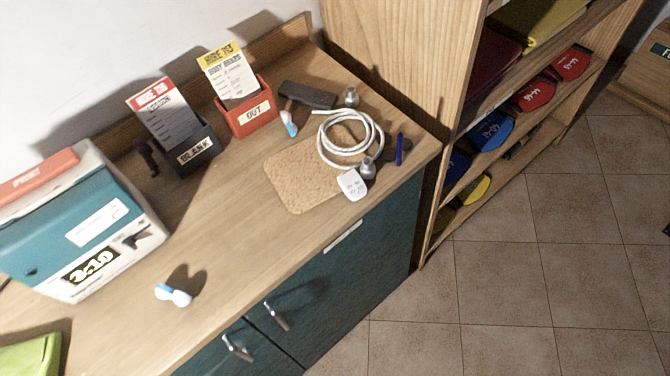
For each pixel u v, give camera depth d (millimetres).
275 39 937
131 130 837
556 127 1765
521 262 1618
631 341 1448
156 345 662
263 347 924
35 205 605
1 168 733
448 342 1485
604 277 1568
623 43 2058
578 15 1056
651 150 1841
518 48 962
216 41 857
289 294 825
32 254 592
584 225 1680
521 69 998
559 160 1844
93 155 644
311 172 807
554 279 1576
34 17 626
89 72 724
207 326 673
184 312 687
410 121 863
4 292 725
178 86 858
